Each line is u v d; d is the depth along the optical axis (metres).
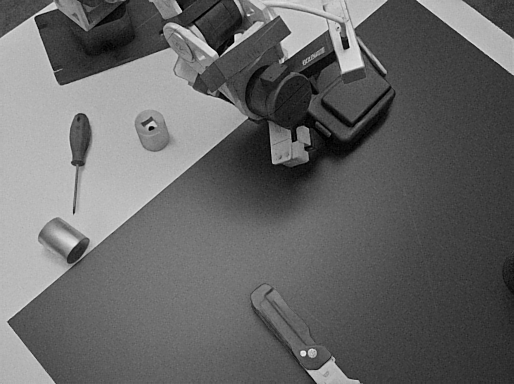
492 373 0.636
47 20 0.795
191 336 0.645
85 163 0.725
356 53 0.544
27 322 0.647
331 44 0.560
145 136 0.690
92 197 0.708
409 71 0.783
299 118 0.560
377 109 0.709
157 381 0.626
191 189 0.711
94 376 0.626
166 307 0.656
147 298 0.660
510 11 1.758
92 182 0.715
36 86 0.765
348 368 0.635
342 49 0.550
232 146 0.735
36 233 0.689
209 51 0.502
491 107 0.764
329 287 0.669
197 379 0.628
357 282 0.672
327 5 0.571
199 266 0.675
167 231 0.690
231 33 0.543
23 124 0.744
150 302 0.658
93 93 0.763
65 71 0.764
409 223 0.700
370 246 0.688
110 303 0.657
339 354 0.641
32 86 0.765
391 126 0.750
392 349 0.644
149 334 0.644
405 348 0.645
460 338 0.650
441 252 0.687
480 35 0.812
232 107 0.760
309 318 0.655
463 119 0.757
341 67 0.544
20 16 1.714
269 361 0.636
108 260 0.675
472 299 0.667
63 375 0.626
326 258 0.682
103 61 0.771
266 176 0.720
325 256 0.683
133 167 0.724
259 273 0.673
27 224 0.693
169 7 0.509
